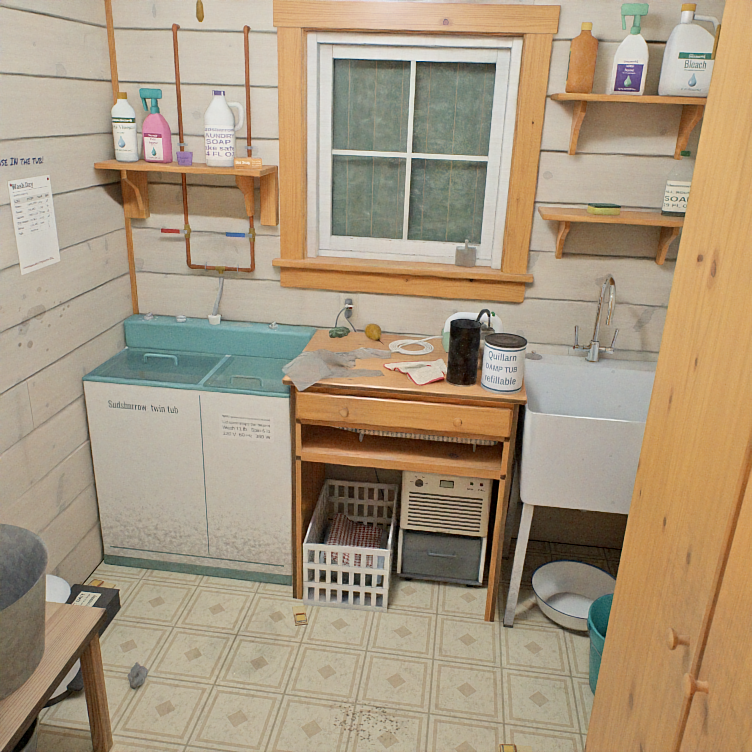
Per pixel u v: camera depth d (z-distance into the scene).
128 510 2.683
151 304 2.894
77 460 2.559
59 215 2.323
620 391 2.627
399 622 2.536
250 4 2.446
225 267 2.756
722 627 0.910
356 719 2.131
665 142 2.425
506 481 2.346
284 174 2.618
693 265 1.140
